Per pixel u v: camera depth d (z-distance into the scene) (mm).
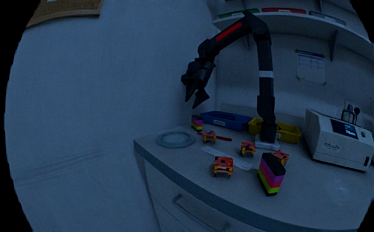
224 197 188
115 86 370
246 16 306
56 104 198
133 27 355
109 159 387
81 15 169
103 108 349
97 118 335
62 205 187
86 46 240
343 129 168
